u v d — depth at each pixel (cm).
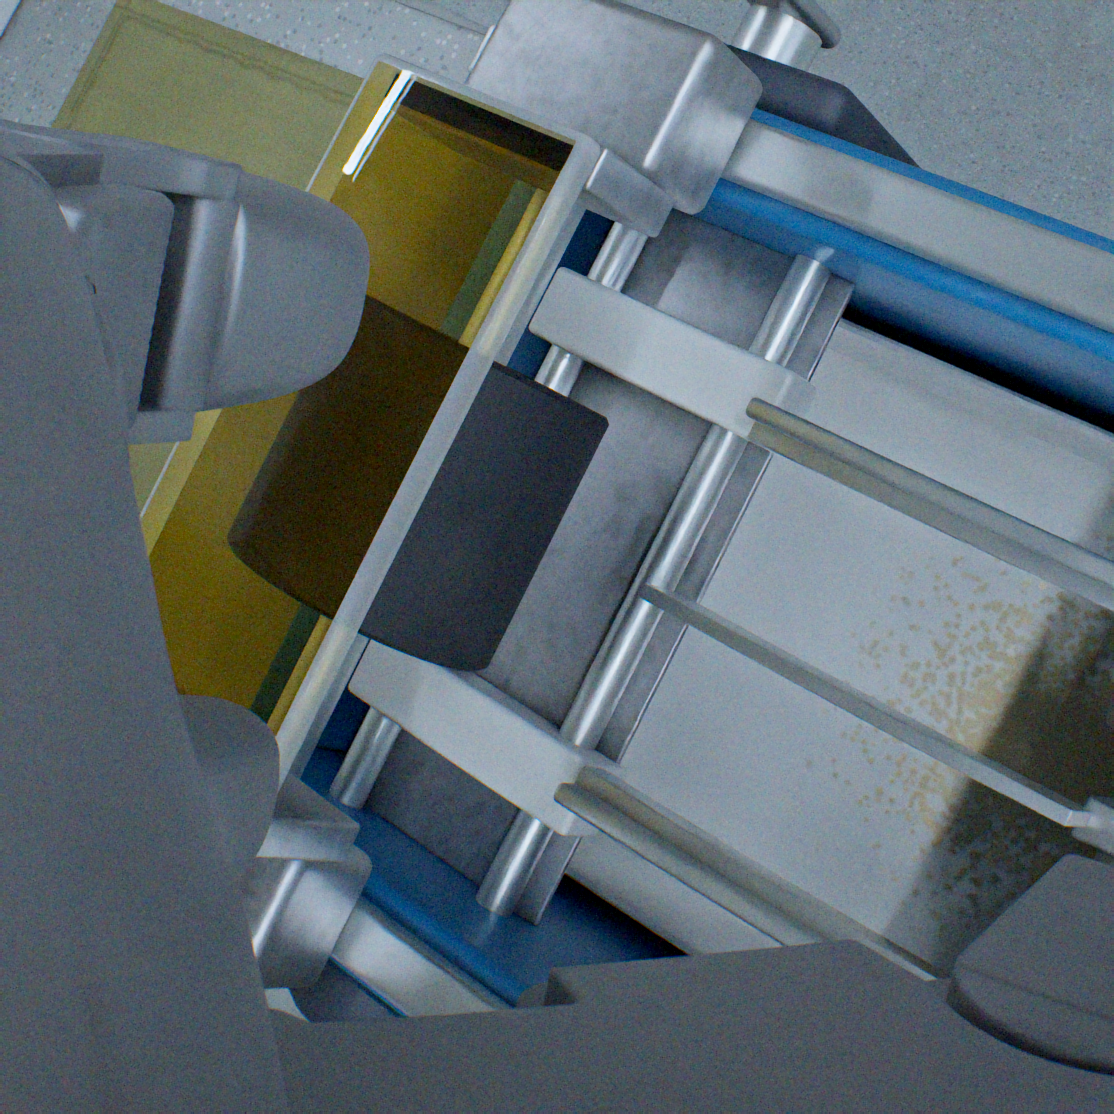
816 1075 7.0
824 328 34.8
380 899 30.6
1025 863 35.4
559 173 28.9
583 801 30.4
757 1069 7.0
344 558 28.6
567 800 30.5
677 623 33.8
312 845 27.9
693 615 31.5
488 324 27.7
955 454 39.3
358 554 28.7
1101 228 139.7
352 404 29.4
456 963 29.6
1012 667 37.1
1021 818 35.8
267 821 18.0
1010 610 37.5
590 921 34.8
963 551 38.5
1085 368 31.1
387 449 29.0
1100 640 36.5
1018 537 29.0
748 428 33.1
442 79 29.9
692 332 34.3
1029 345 31.7
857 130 34.2
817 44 38.1
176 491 29.9
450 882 32.8
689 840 30.0
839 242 31.7
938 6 153.2
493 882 32.5
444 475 29.0
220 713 17.7
